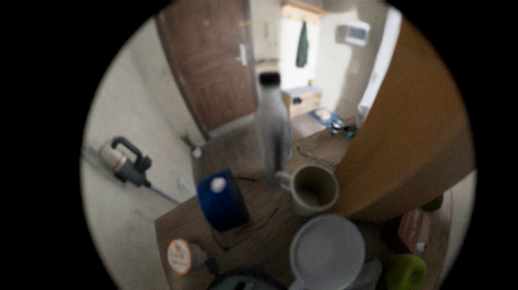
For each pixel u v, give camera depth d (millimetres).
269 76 103
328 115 1929
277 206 259
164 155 818
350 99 1511
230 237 219
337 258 175
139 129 502
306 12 758
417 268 82
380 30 486
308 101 1881
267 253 203
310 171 225
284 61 1356
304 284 113
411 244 129
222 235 214
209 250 199
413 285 67
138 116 496
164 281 251
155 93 732
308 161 327
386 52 576
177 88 881
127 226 228
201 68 893
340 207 186
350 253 153
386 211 153
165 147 878
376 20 416
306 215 222
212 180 171
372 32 580
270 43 1047
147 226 352
